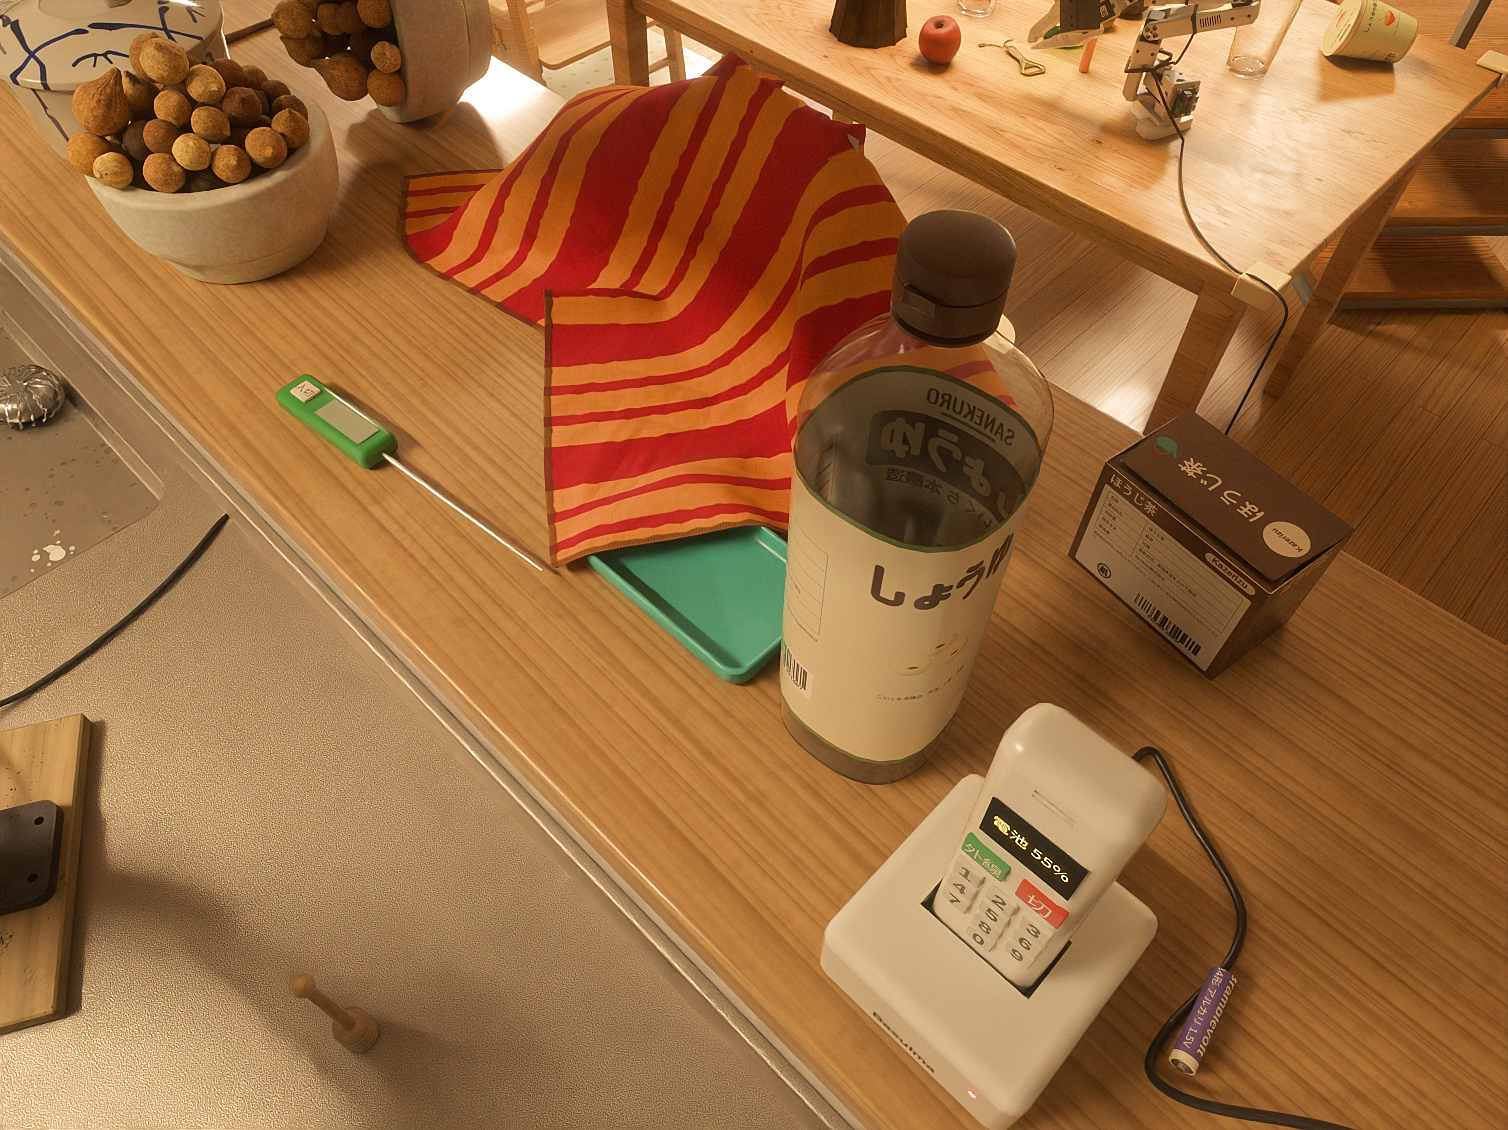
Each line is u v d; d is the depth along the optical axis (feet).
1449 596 6.226
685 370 2.151
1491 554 6.424
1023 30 5.629
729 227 2.054
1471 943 1.468
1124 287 7.951
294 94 2.325
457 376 2.139
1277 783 1.612
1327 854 1.544
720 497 1.881
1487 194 7.296
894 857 1.388
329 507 1.924
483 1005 2.117
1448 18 7.334
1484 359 7.506
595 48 8.231
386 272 2.340
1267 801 1.594
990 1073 1.225
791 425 1.815
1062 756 0.975
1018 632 1.776
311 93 2.794
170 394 2.098
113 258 2.358
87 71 2.324
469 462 1.996
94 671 2.579
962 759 1.630
